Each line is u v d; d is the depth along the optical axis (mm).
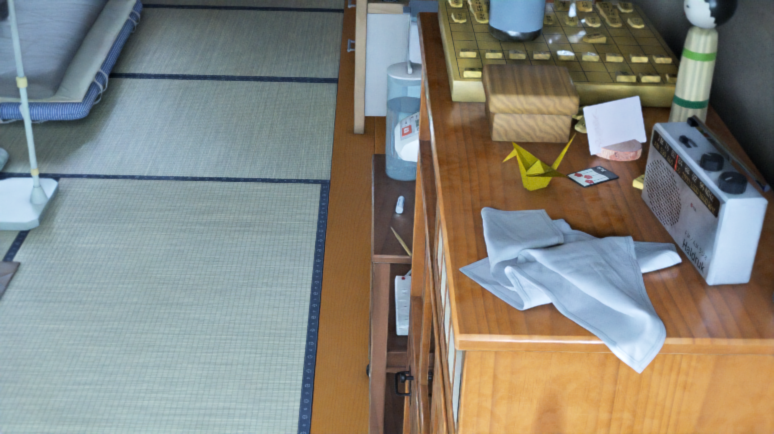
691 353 931
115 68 4447
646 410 977
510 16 1486
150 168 3624
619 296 952
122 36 4616
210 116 4032
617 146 1255
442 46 1579
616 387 964
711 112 1387
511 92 1254
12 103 3908
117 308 2867
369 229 3296
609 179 1197
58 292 2926
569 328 935
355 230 3287
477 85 1378
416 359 1792
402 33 3752
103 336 2750
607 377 958
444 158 1235
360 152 3789
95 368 2629
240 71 4460
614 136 1262
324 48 4743
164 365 2650
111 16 4782
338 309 2897
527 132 1277
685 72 1227
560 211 1128
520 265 994
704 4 1174
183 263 3084
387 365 2103
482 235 1077
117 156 3699
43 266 3043
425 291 1591
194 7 5210
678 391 967
